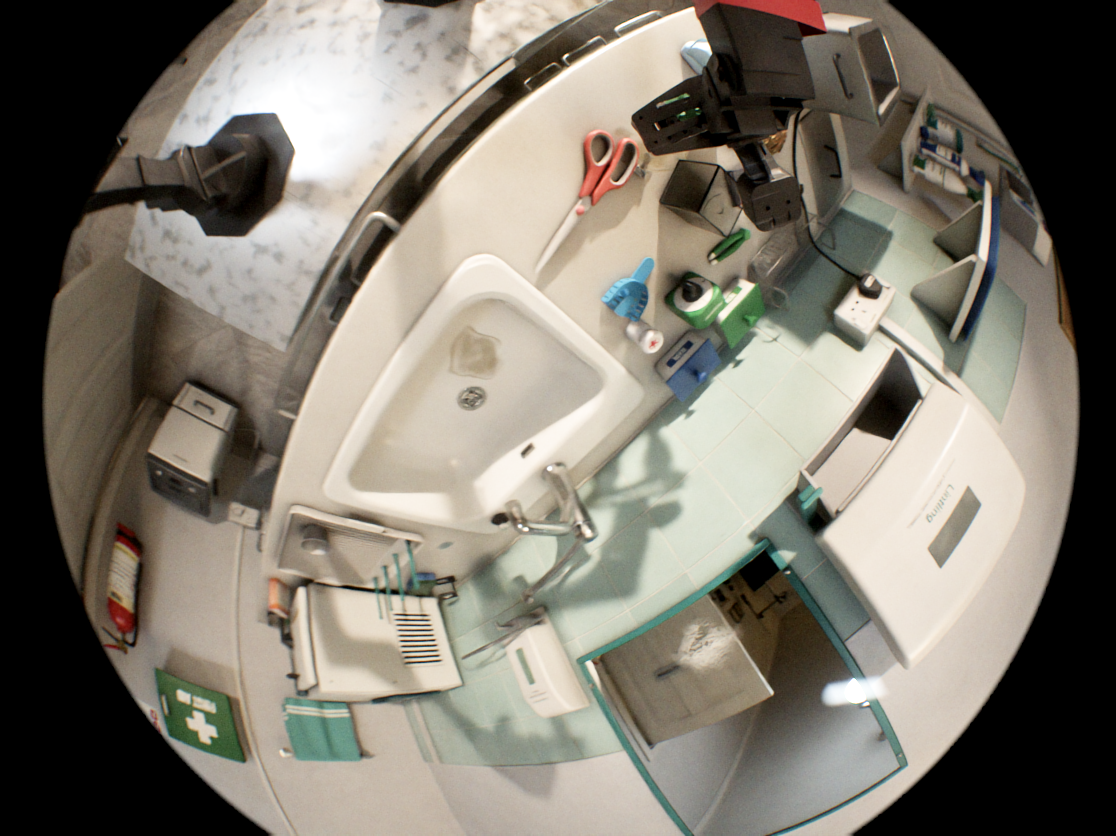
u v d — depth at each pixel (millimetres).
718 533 505
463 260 336
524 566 749
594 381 570
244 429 1041
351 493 465
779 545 425
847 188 476
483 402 637
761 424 527
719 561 482
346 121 262
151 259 165
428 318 354
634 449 689
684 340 555
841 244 493
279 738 305
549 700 462
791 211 182
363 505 492
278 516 428
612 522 652
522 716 548
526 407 660
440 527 637
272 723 338
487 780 478
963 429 165
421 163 823
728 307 509
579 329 456
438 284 342
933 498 180
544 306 409
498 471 661
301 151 256
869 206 443
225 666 363
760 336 584
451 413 623
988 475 116
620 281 436
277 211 293
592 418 592
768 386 541
